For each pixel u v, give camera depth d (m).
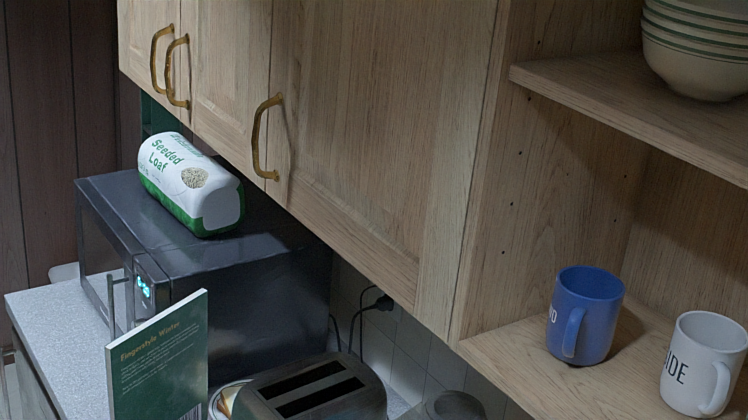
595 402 0.978
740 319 1.061
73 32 2.839
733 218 1.044
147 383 1.459
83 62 2.901
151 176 1.821
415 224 1.104
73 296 2.018
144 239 1.703
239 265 1.661
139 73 1.827
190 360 1.549
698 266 1.100
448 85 0.990
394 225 1.142
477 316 1.065
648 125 0.784
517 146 0.979
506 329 1.097
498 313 1.087
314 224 1.311
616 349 1.077
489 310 1.074
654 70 0.869
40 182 2.987
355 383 1.541
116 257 1.769
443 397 1.673
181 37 1.572
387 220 1.153
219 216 1.723
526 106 0.961
